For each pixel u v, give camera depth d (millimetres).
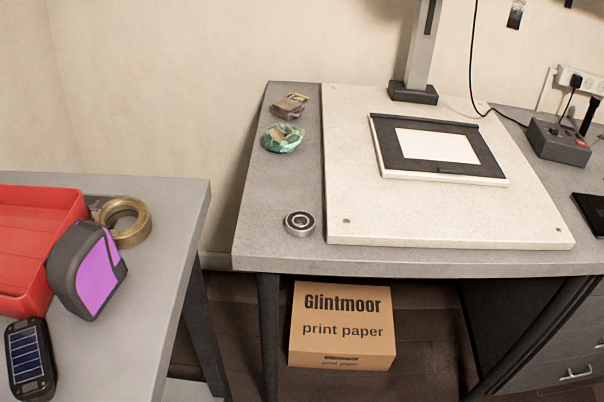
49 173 541
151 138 1170
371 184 684
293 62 1009
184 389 956
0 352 313
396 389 1202
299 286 1373
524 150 860
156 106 1097
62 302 344
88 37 943
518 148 821
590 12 826
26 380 272
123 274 397
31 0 790
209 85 1055
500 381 1063
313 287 1372
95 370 321
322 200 679
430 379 1228
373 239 593
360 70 1017
